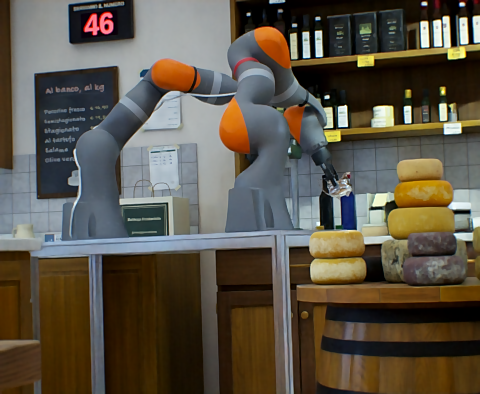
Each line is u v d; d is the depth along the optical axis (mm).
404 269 2066
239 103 3473
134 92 4016
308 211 4649
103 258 4301
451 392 2006
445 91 4317
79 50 5042
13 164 5112
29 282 3203
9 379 1031
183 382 4505
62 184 5010
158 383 4222
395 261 2214
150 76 4049
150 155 4892
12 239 3074
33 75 5111
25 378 1063
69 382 4322
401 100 4547
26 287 3172
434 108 4502
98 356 4212
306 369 3997
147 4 4946
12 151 5119
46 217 5043
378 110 4444
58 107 5037
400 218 2227
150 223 4547
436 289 1973
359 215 4579
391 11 4378
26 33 5134
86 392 4296
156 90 4077
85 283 4321
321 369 2223
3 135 5041
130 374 4241
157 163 4879
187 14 4882
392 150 4549
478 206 4426
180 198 4625
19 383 1050
